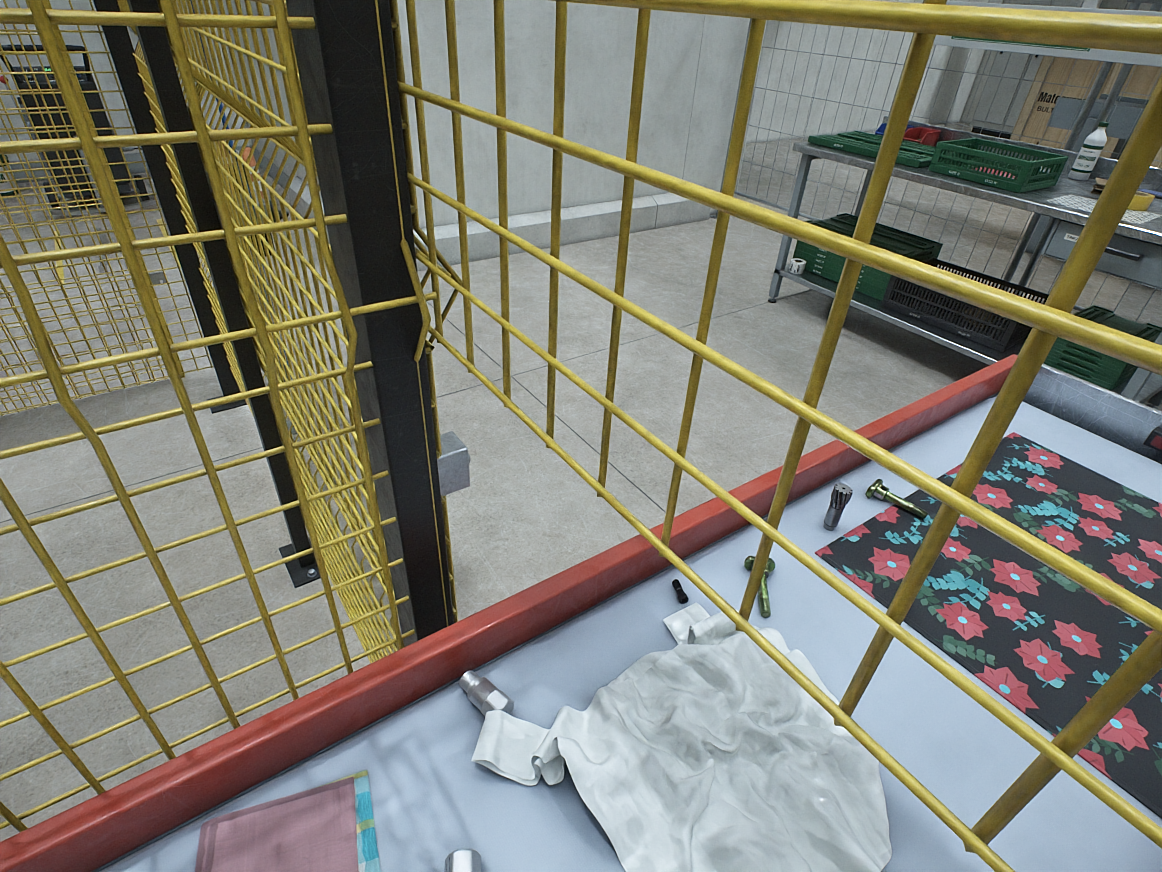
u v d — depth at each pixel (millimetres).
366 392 479
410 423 480
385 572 545
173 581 1789
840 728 527
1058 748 157
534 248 293
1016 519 765
